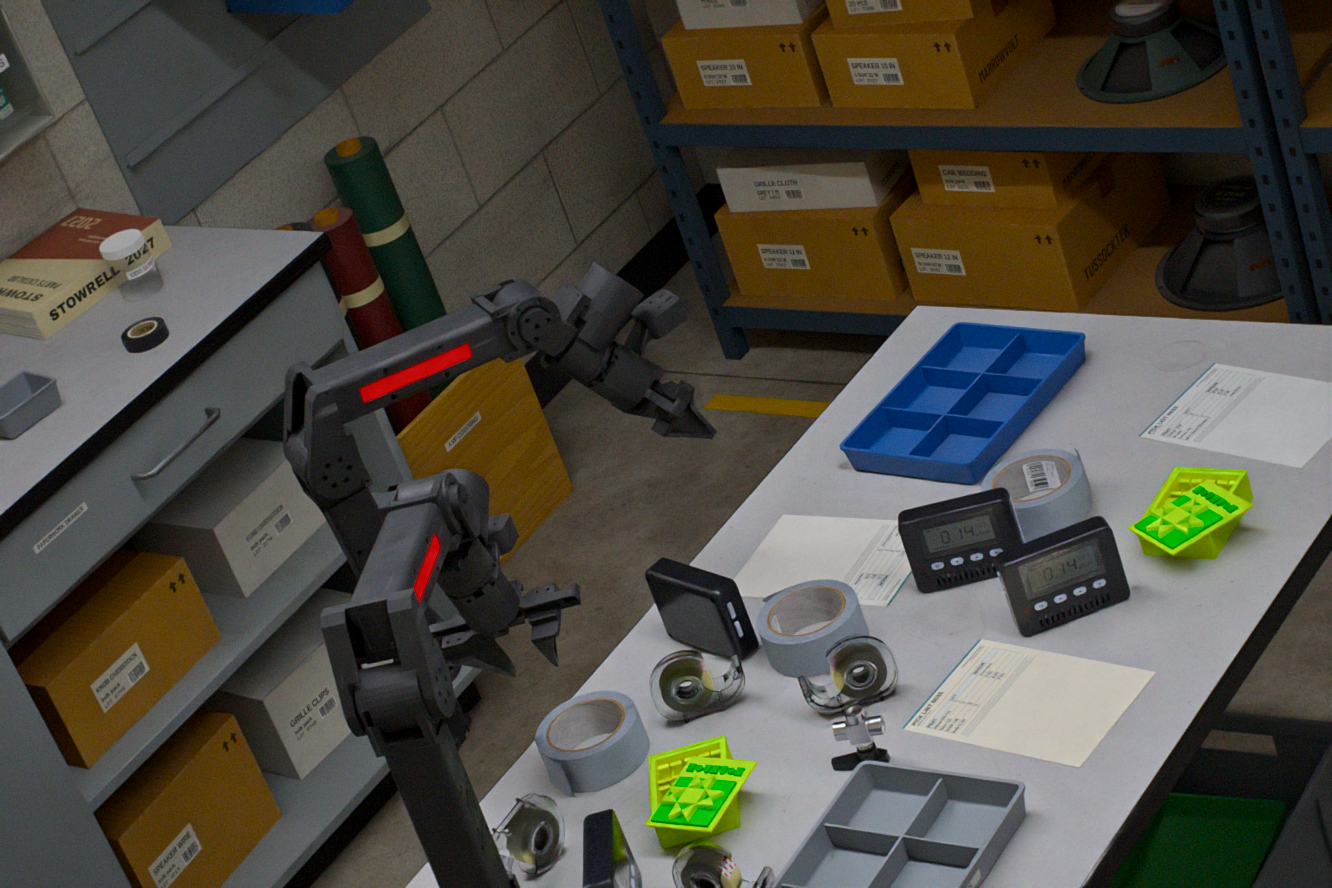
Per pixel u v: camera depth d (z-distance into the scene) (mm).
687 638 3230
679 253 5909
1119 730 2895
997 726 2957
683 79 5262
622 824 3015
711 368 5545
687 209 5374
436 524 2778
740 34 5139
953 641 3099
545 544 5208
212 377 4251
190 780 4421
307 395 3001
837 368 5401
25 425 4140
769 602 3181
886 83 5018
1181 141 4683
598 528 5197
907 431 3462
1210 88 4744
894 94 5022
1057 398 3428
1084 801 2824
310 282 4391
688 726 3119
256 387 4321
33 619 4028
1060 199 5019
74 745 4235
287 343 4363
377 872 4565
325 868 4609
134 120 4764
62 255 4487
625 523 5183
